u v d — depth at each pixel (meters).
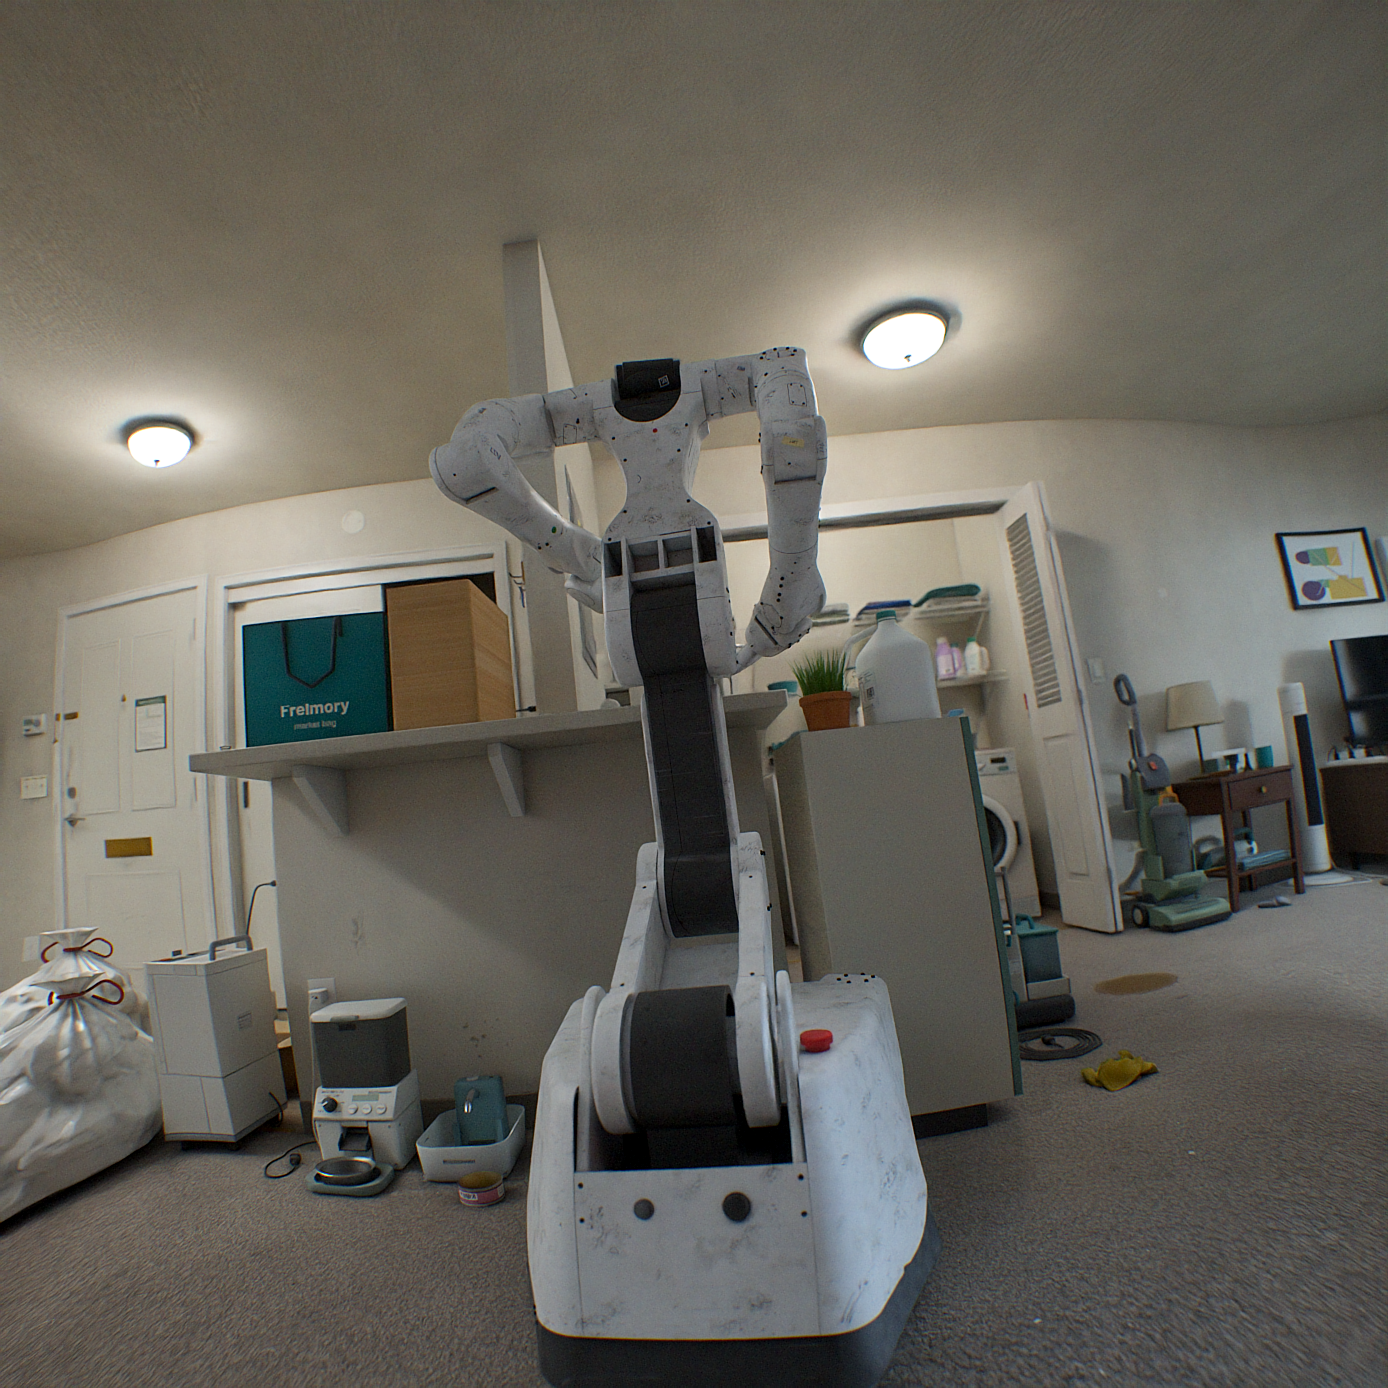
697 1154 0.821
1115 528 3.566
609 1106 0.813
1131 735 3.223
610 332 2.665
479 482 1.090
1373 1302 0.873
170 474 3.088
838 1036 0.935
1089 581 3.525
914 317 2.675
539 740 1.668
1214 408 3.485
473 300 2.398
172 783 3.358
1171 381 3.233
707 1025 0.823
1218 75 1.815
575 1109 1.145
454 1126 1.562
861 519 3.598
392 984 1.750
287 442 3.072
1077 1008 2.101
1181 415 3.588
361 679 1.681
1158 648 3.482
